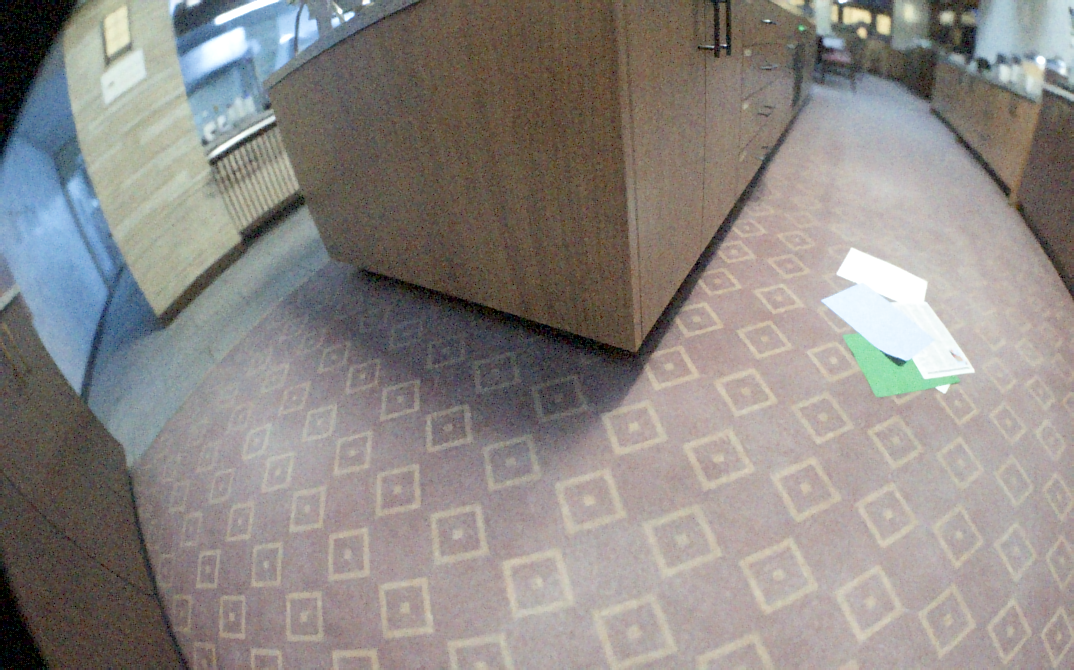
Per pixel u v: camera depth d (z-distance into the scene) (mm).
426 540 678
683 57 612
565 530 692
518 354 1004
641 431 830
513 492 749
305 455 812
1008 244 1349
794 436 791
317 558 633
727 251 1268
